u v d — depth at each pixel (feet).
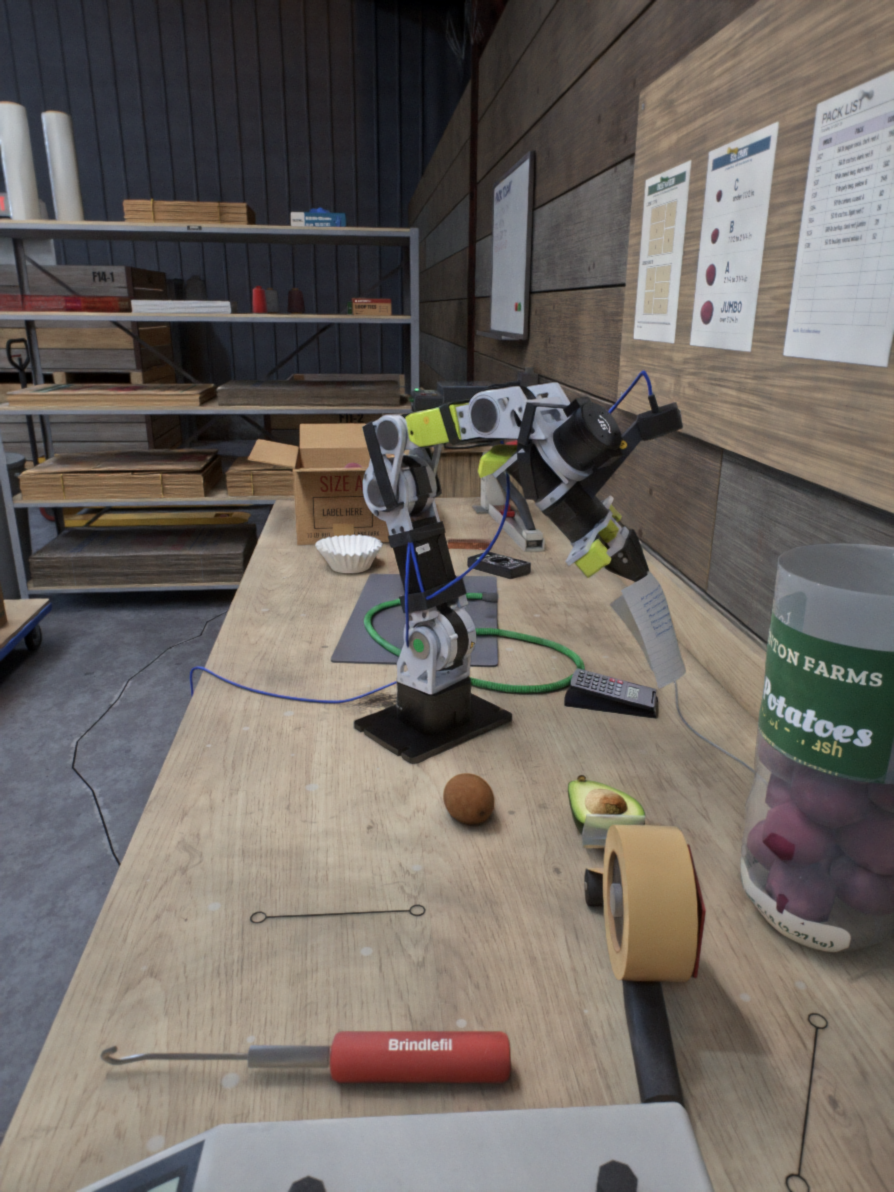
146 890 2.584
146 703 10.076
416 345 12.200
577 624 4.813
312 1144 1.484
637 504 5.447
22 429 20.648
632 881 1.910
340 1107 1.890
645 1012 1.988
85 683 10.589
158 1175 1.482
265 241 12.889
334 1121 1.529
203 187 27.242
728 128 3.852
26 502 12.317
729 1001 2.193
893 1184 1.737
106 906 2.513
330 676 4.097
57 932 6.387
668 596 4.720
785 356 3.392
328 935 2.408
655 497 5.108
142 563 12.847
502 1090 1.936
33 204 11.520
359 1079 1.913
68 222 11.173
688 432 4.418
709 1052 2.042
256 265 28.196
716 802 3.082
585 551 2.721
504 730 3.592
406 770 3.272
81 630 12.309
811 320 3.184
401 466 3.293
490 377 11.430
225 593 14.009
